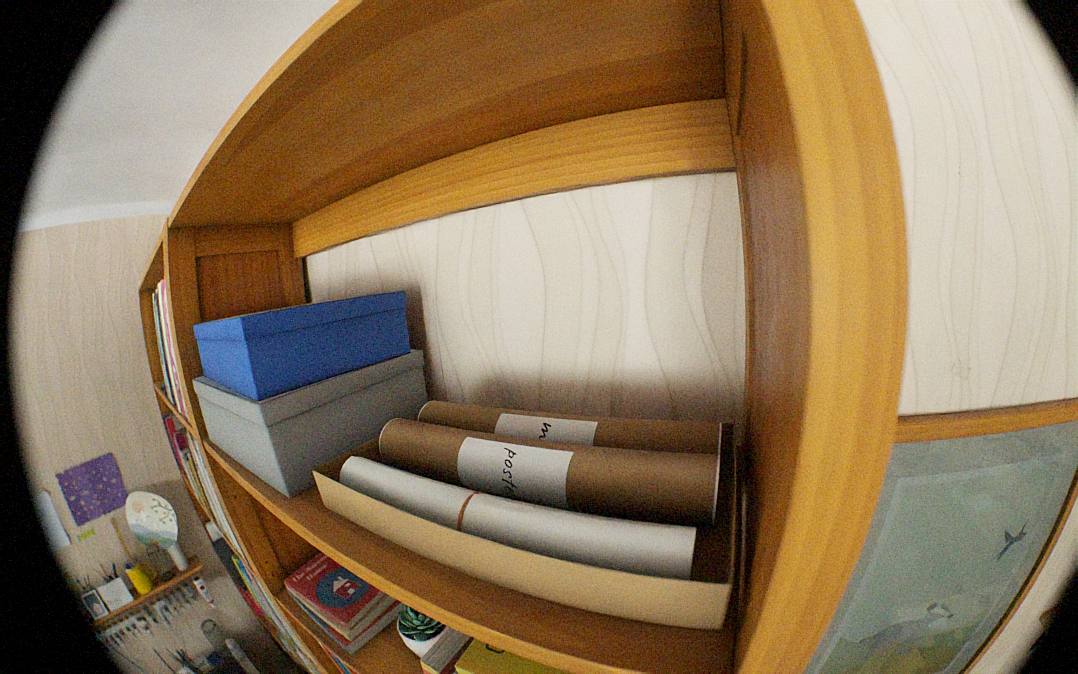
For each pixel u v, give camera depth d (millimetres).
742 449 329
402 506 244
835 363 82
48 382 368
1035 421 195
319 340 345
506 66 227
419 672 372
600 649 151
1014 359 221
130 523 600
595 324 416
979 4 133
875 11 216
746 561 208
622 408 422
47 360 369
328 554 235
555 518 209
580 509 263
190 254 391
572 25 183
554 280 426
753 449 260
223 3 246
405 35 166
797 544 93
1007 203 200
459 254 470
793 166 85
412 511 240
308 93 196
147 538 642
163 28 204
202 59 334
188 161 658
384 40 165
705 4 155
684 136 312
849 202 74
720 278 356
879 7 212
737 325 357
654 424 309
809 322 84
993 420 227
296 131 247
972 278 239
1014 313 216
